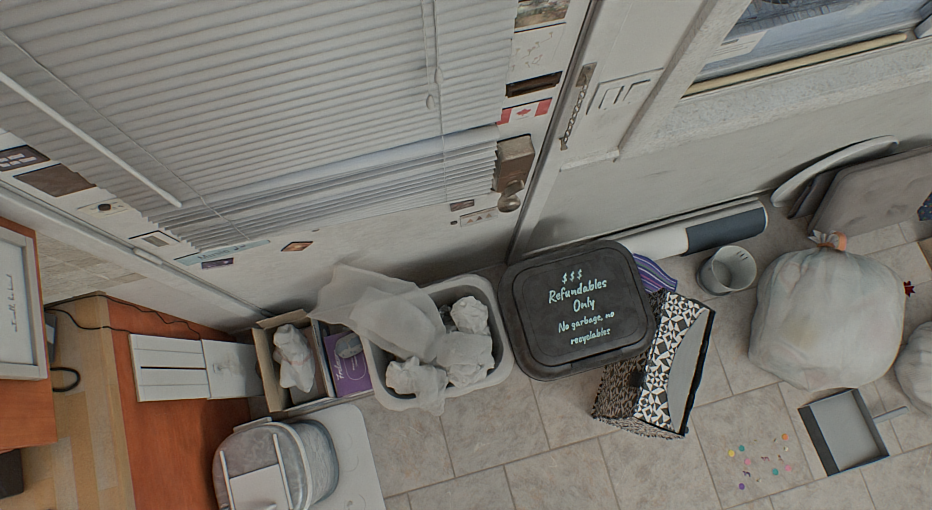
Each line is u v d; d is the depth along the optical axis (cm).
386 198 118.5
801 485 212.3
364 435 215.4
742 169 191.8
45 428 86.9
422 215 148.7
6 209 87.6
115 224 106.3
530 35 84.1
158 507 138.5
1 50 56.1
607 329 164.3
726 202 231.0
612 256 169.4
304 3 61.0
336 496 210.5
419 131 96.1
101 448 126.8
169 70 65.3
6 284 85.2
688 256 231.8
